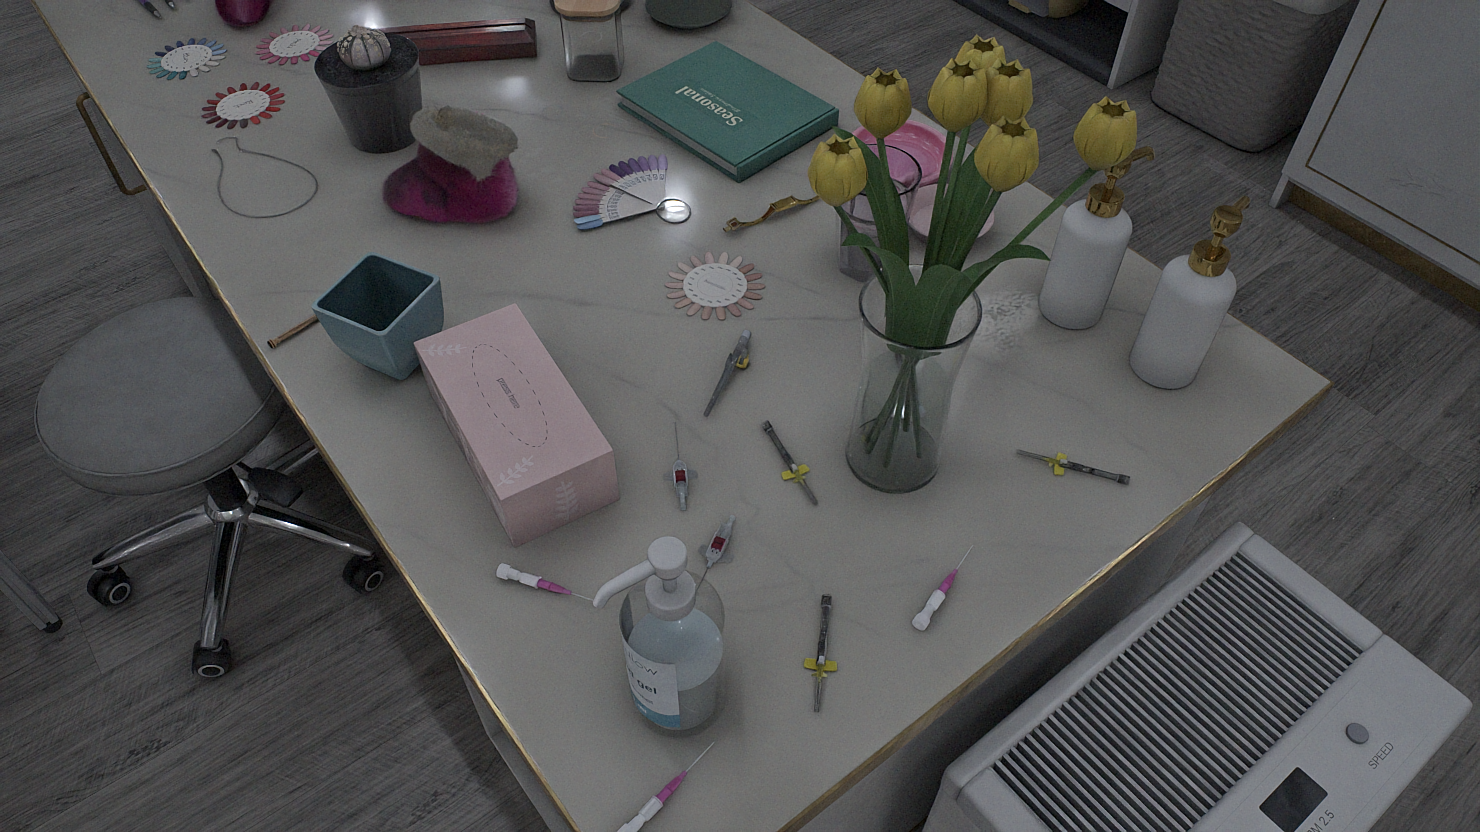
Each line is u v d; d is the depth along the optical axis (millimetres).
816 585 878
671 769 776
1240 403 1007
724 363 1042
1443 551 1818
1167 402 1008
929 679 822
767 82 1324
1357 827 891
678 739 791
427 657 1693
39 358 2126
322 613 1745
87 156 2574
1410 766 926
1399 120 2086
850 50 2870
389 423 992
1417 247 2179
